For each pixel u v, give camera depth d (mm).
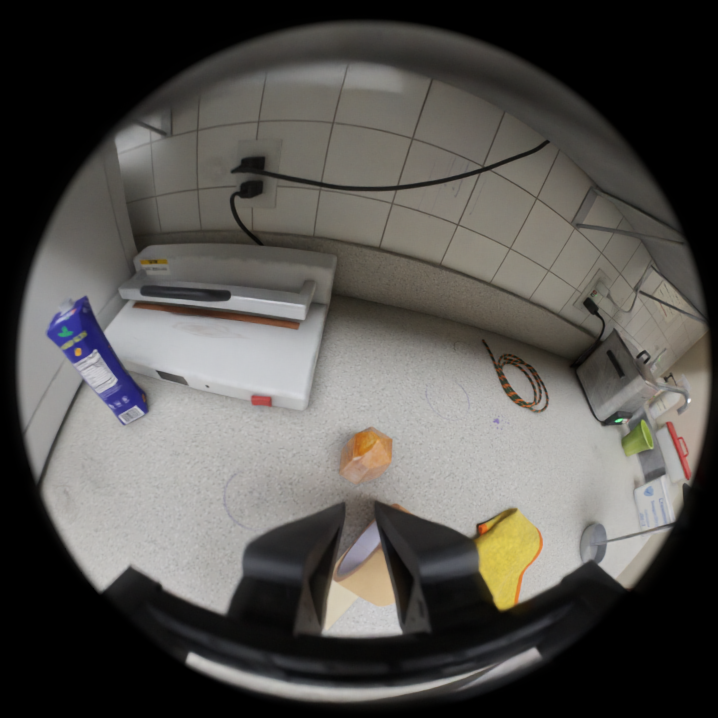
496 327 450
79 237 119
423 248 349
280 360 257
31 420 80
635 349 351
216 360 237
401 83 141
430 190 271
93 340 116
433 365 361
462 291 392
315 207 301
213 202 273
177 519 156
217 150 202
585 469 294
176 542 140
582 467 296
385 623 138
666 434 399
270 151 220
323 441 253
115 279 221
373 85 147
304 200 291
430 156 228
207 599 114
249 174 244
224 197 270
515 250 325
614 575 145
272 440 240
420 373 345
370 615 143
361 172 257
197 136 172
